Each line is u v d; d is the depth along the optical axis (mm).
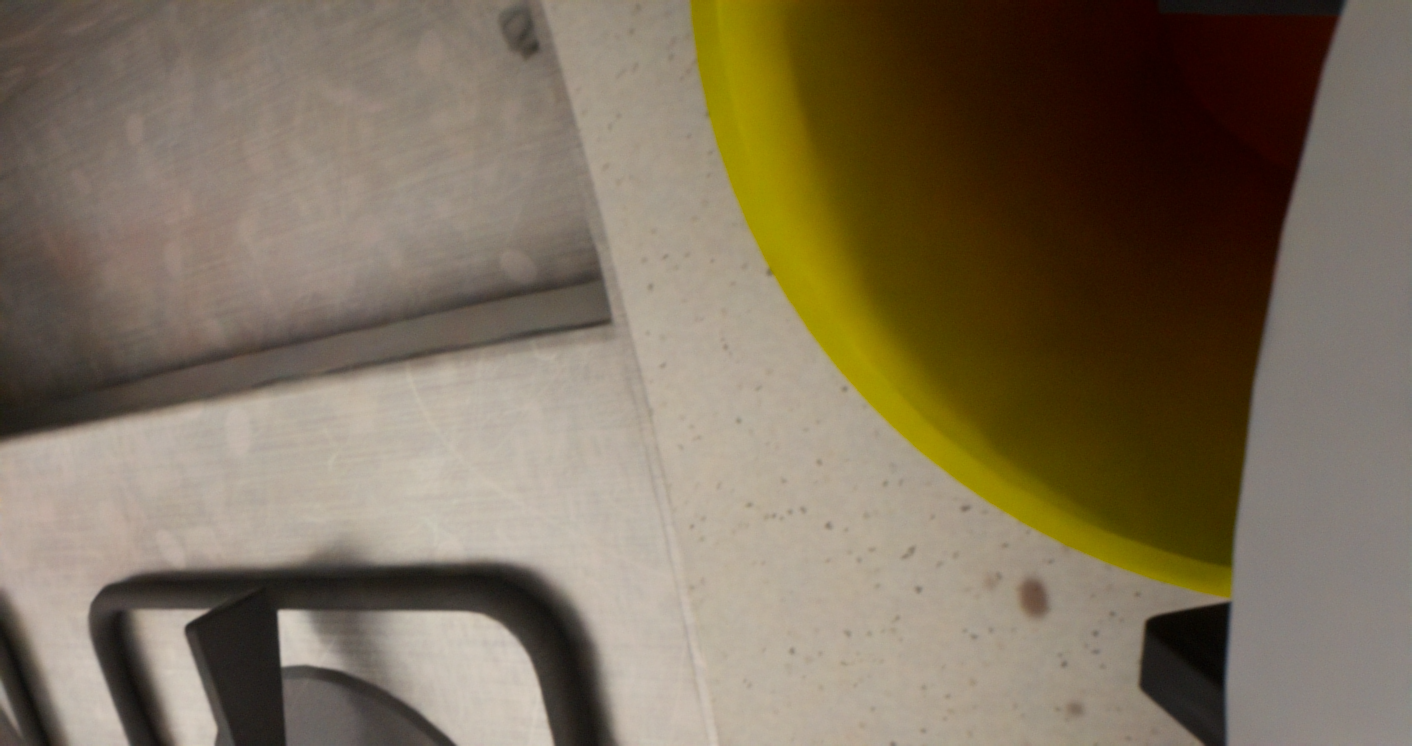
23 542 524
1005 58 118
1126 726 203
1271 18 141
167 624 473
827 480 227
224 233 567
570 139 236
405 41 453
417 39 449
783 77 93
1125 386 98
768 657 254
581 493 313
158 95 556
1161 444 91
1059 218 115
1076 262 111
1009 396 94
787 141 93
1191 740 195
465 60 439
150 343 640
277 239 546
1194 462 89
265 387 382
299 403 372
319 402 366
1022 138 117
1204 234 125
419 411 340
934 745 233
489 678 366
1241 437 91
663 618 312
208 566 439
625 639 323
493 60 431
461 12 430
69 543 498
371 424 355
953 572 216
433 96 456
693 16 88
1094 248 114
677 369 240
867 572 229
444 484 345
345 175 503
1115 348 103
